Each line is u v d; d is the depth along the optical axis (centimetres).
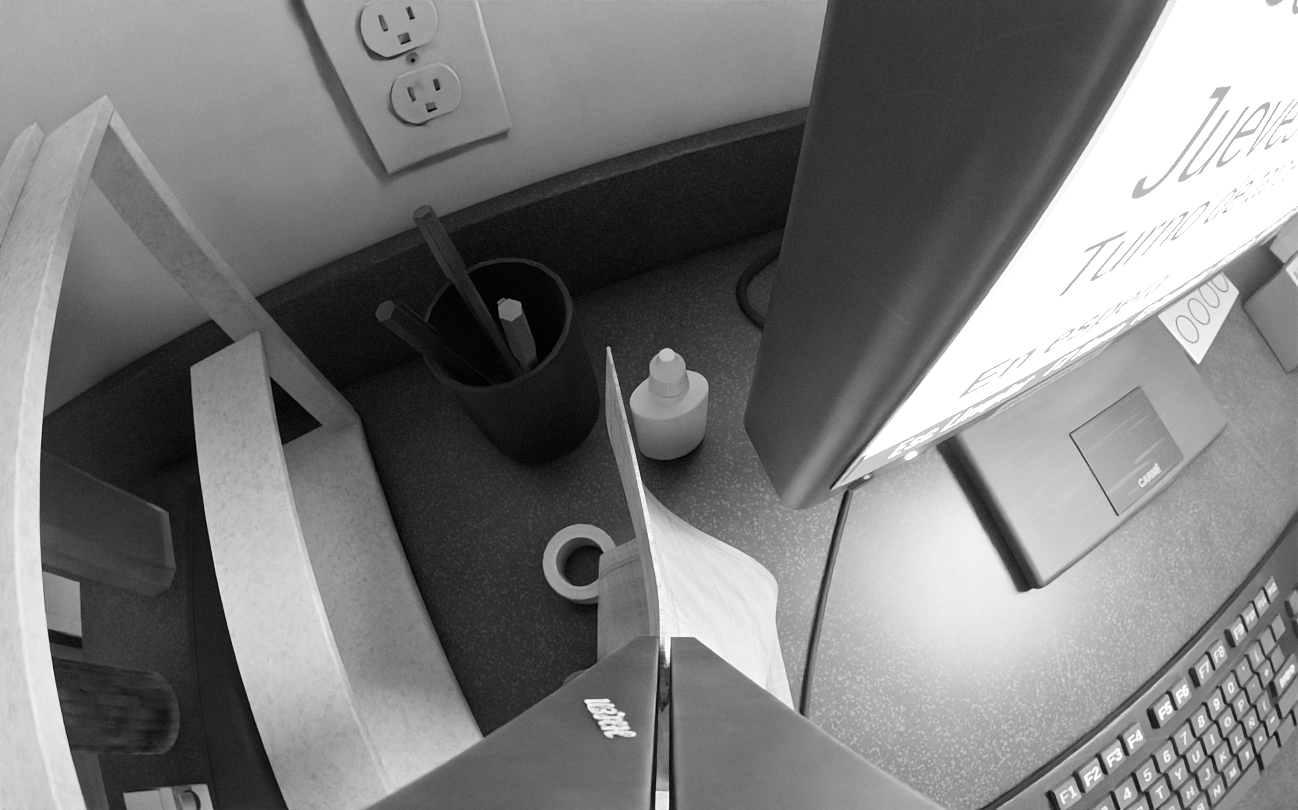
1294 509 28.5
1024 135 5.6
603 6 23.7
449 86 23.4
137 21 13.8
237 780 23.6
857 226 9.6
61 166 10.3
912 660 27.4
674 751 5.0
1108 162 6.2
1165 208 9.0
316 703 16.0
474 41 22.2
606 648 24.2
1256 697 21.2
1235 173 9.4
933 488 32.0
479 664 28.2
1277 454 30.8
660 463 33.5
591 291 39.6
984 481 30.4
